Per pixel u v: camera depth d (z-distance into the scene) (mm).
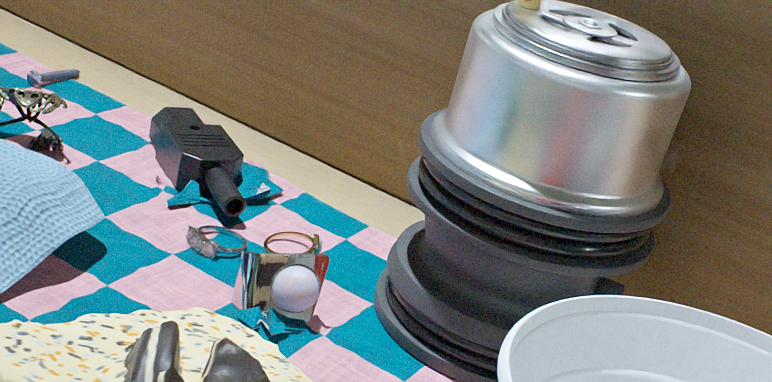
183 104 557
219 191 456
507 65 366
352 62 513
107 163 480
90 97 535
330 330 406
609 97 359
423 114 502
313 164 531
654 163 383
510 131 370
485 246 377
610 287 410
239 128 548
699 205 452
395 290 415
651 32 444
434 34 490
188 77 562
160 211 453
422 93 500
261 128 548
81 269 403
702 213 452
